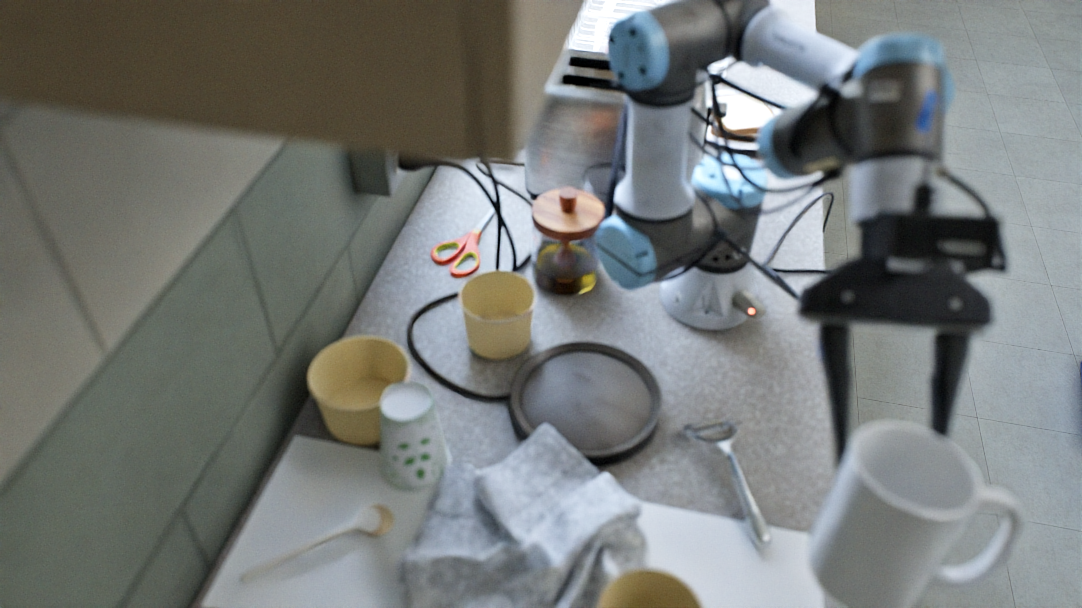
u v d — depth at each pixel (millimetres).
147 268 673
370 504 912
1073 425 2194
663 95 850
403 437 872
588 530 833
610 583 770
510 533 857
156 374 709
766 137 737
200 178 726
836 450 619
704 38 837
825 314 619
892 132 616
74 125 569
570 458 936
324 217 990
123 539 700
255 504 911
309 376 949
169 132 673
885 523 552
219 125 410
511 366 1066
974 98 3439
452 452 967
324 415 960
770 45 834
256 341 874
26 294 551
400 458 892
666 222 942
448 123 381
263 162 828
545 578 812
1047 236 2778
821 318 626
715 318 1106
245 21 368
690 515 910
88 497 647
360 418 933
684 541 887
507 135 380
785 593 846
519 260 1218
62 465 612
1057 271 2648
